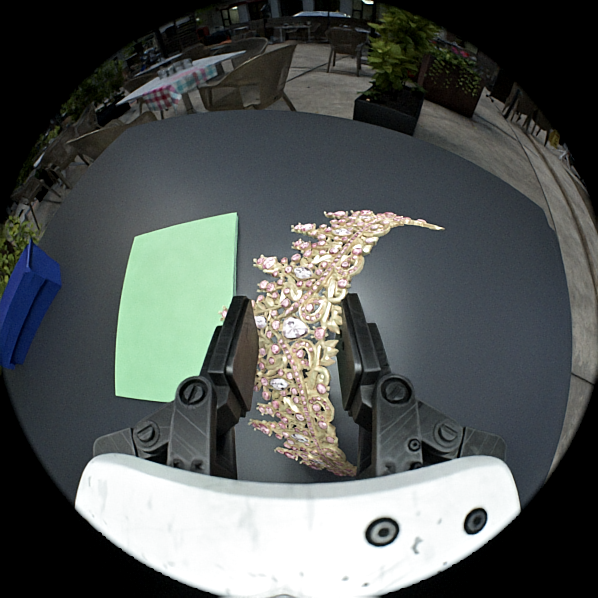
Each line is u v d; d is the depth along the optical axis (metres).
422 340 0.224
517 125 2.150
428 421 0.053
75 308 0.259
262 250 0.269
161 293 0.246
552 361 0.191
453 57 1.172
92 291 0.267
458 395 0.200
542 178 1.489
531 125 2.474
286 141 0.348
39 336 0.245
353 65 2.510
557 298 0.224
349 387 0.072
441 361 0.215
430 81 1.630
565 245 1.128
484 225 0.275
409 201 0.289
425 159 0.327
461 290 0.241
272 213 0.288
